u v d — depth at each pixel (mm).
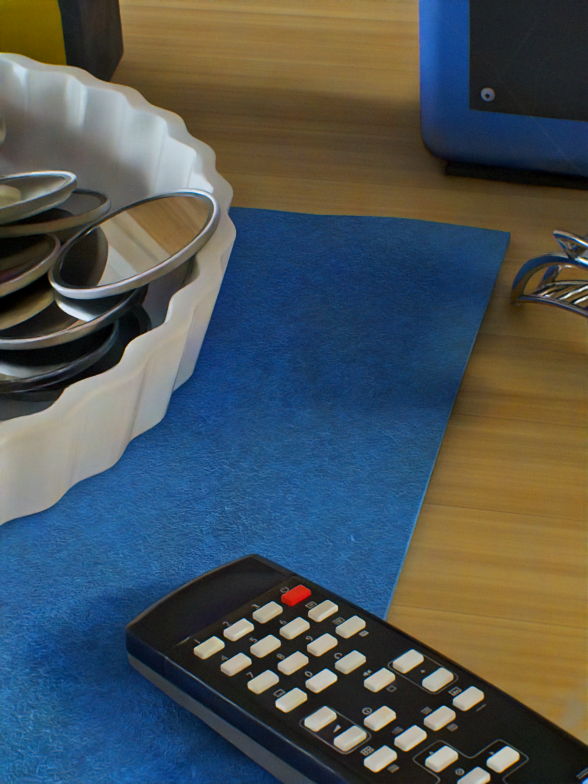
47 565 582
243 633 528
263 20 876
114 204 731
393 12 876
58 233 718
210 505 601
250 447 621
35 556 585
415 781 480
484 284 692
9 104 760
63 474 592
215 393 647
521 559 581
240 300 690
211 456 621
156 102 819
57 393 625
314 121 800
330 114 804
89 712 534
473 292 688
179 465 619
